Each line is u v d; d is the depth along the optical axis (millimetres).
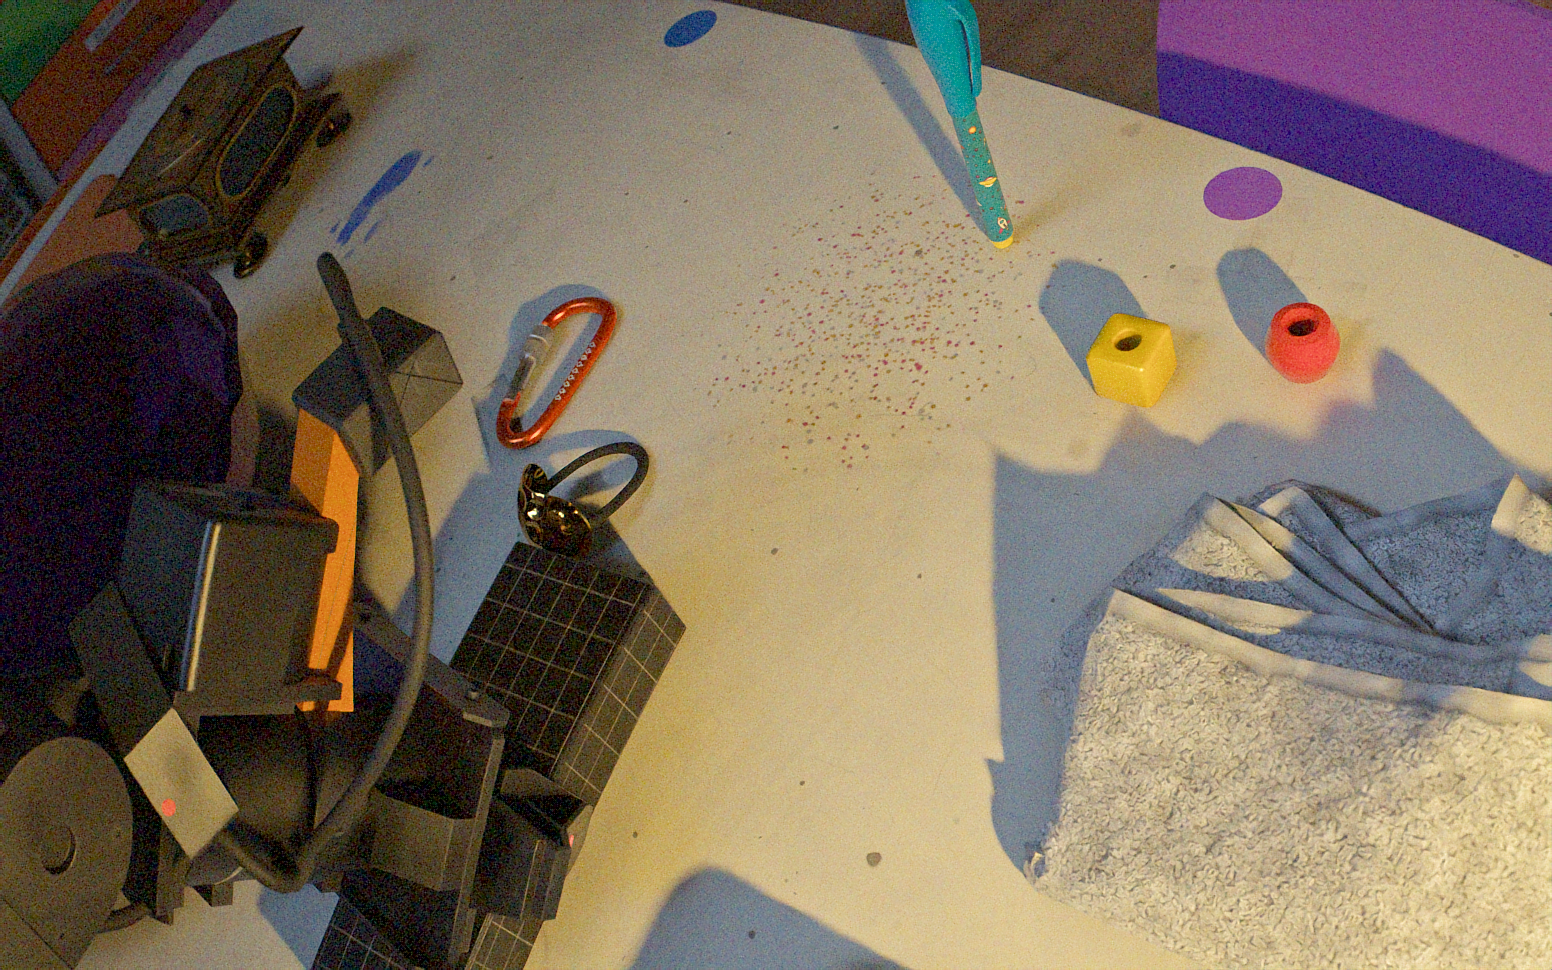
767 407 541
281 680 330
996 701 490
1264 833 425
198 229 586
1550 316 543
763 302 563
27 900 242
